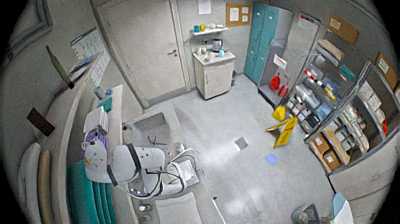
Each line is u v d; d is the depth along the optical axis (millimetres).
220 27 1677
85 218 180
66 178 290
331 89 1091
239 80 2838
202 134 2052
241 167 1657
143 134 1302
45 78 274
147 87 2157
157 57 1816
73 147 433
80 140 516
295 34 1511
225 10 1583
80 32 617
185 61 2077
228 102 2437
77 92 314
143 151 375
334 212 381
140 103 2356
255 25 1839
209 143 1943
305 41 1392
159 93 2387
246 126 2074
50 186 103
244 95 2526
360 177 468
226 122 2158
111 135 583
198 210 675
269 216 1135
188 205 698
